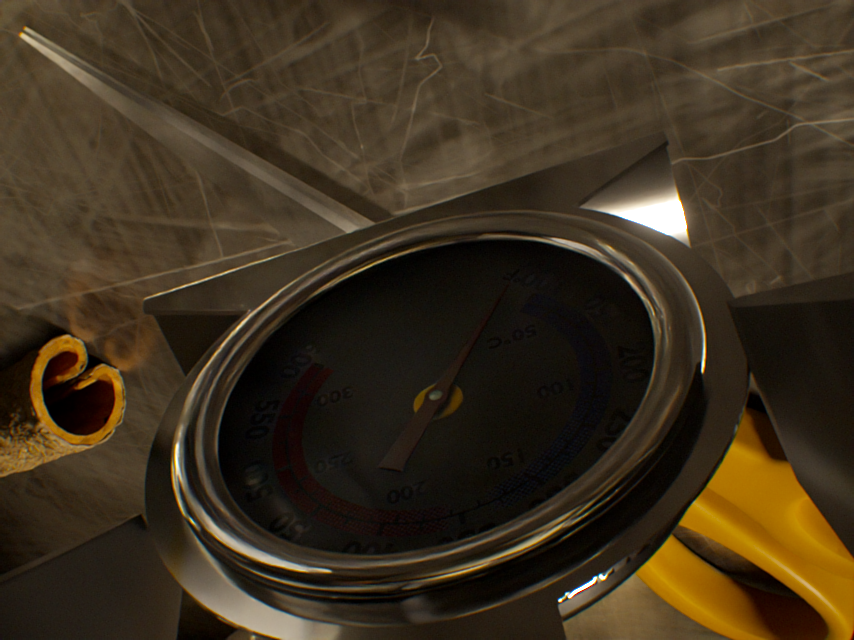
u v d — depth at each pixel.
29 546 0.415
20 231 0.285
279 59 0.228
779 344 0.122
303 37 0.222
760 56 0.202
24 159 0.266
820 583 0.294
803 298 0.112
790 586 0.294
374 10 0.214
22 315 0.311
